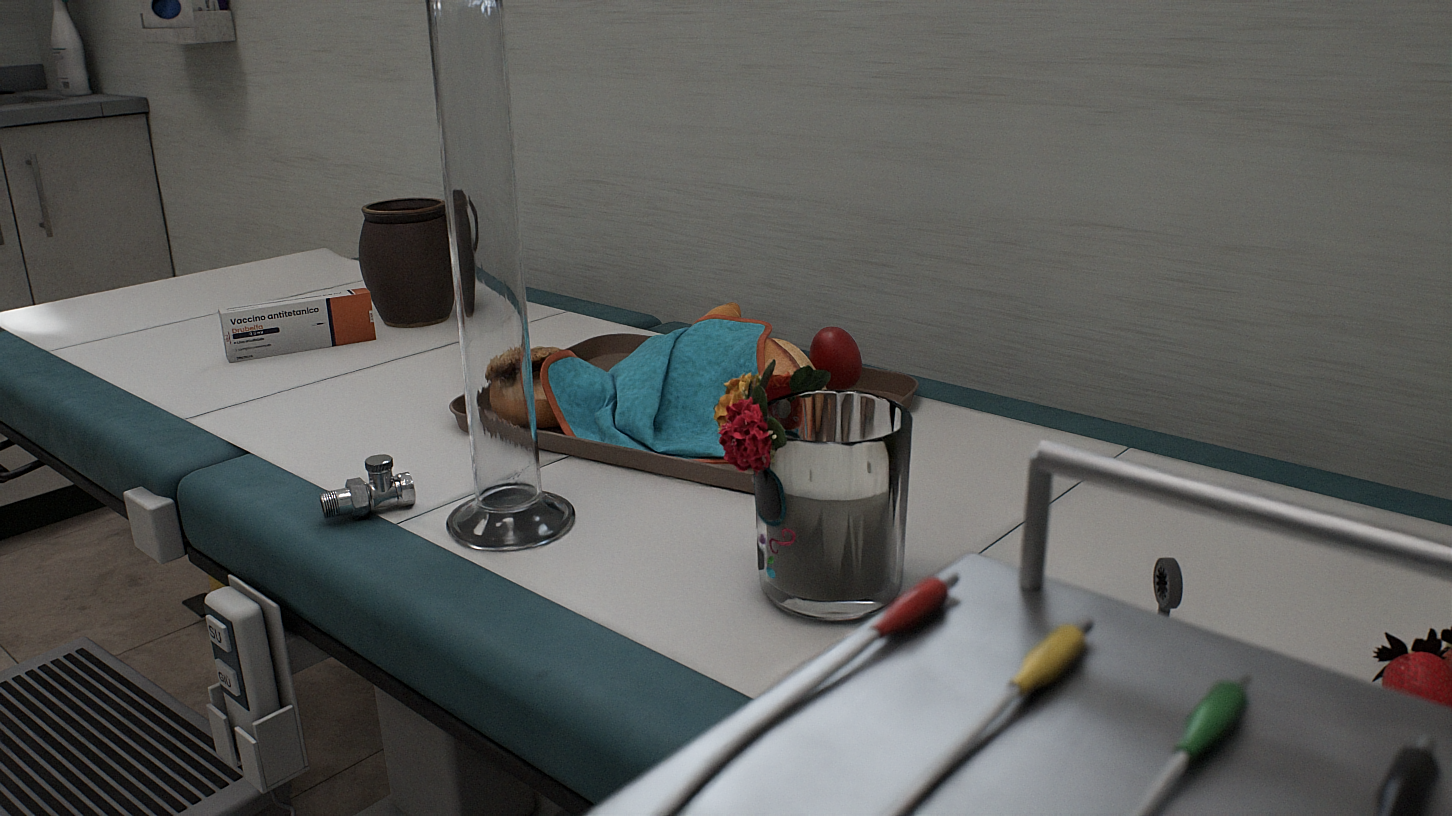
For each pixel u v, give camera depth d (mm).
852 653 323
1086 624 331
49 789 1056
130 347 1351
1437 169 895
